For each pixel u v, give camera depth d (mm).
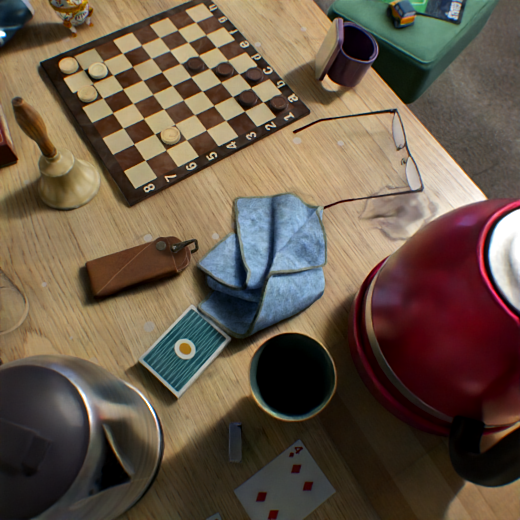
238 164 641
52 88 688
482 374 346
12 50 717
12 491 272
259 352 400
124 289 550
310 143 660
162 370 511
